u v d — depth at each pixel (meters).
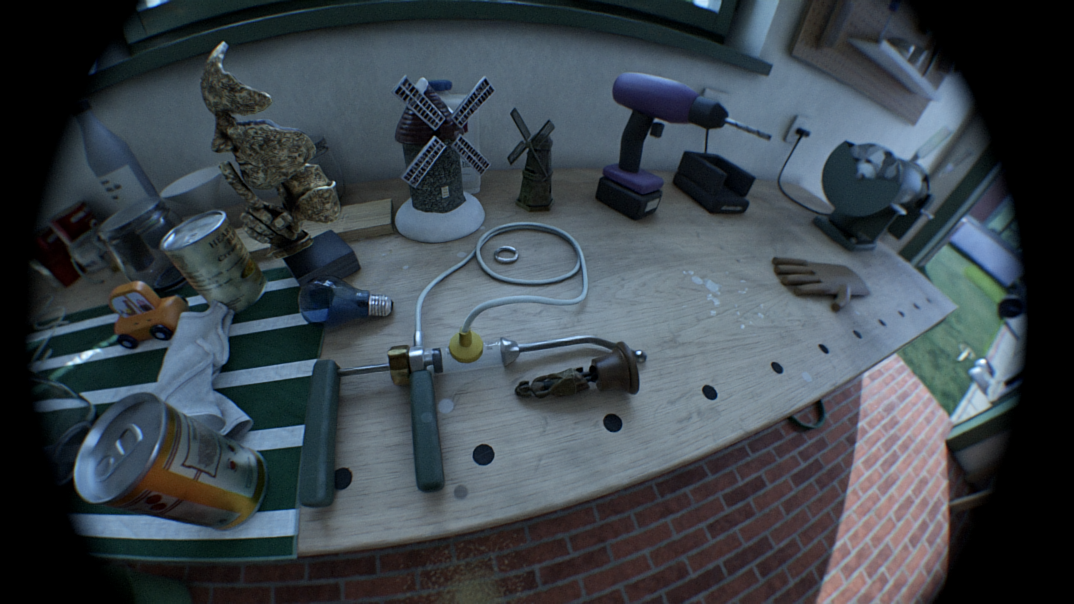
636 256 0.436
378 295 0.311
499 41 0.437
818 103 0.629
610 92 0.548
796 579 0.733
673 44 0.463
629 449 0.242
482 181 0.579
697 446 0.245
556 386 0.256
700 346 0.325
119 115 0.293
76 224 0.322
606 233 0.473
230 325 0.289
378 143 0.519
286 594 0.652
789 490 0.956
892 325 0.384
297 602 0.644
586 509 0.930
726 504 0.935
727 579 0.761
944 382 1.342
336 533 0.180
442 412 0.255
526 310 0.345
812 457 1.046
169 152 0.379
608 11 0.509
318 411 0.212
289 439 0.221
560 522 0.898
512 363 0.295
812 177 0.856
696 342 0.329
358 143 0.507
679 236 0.490
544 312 0.345
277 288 0.342
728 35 0.566
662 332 0.336
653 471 0.230
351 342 0.297
